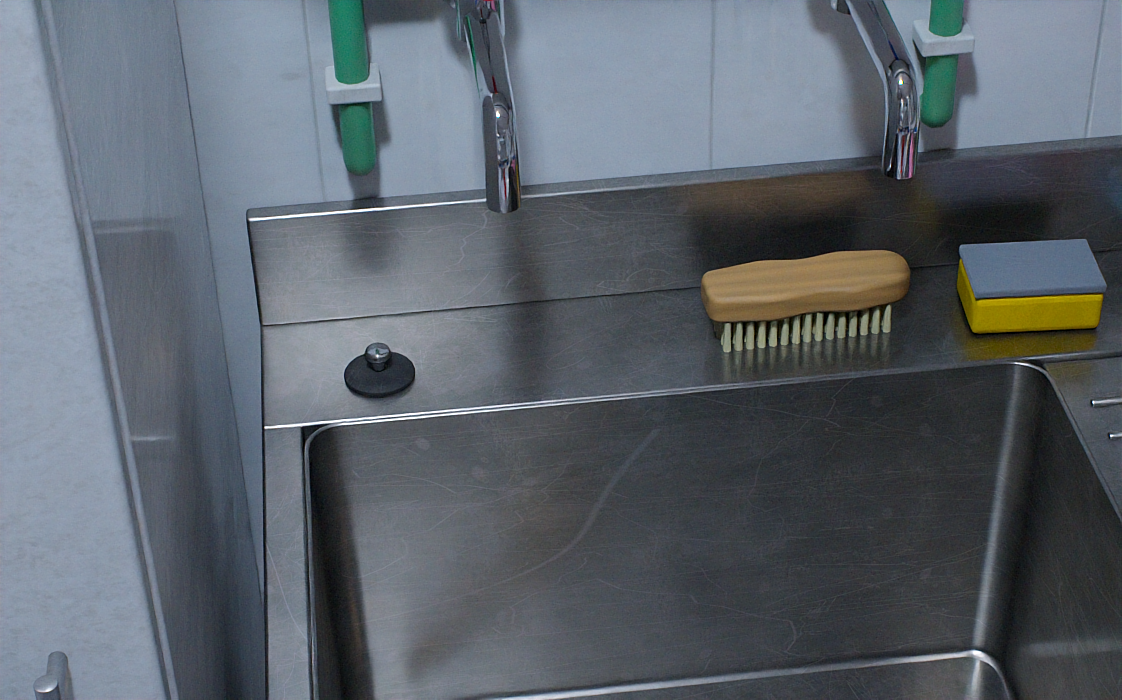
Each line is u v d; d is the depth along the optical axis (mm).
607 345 1650
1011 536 1709
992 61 1642
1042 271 1640
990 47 1634
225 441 1618
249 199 1637
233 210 1641
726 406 1613
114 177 1060
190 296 1430
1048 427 1613
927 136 1675
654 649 1749
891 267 1637
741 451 1640
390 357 1612
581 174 1659
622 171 1661
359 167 1593
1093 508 1527
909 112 1371
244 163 1618
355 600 1679
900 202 1682
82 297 942
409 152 1629
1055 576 1623
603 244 1673
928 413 1640
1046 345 1636
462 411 1589
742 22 1596
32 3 859
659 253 1684
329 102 1554
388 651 1716
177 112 1459
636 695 1761
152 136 1270
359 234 1641
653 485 1649
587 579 1697
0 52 867
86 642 1061
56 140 896
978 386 1631
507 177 1361
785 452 1646
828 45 1616
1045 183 1688
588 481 1640
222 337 1684
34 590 1037
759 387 1607
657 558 1693
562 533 1667
